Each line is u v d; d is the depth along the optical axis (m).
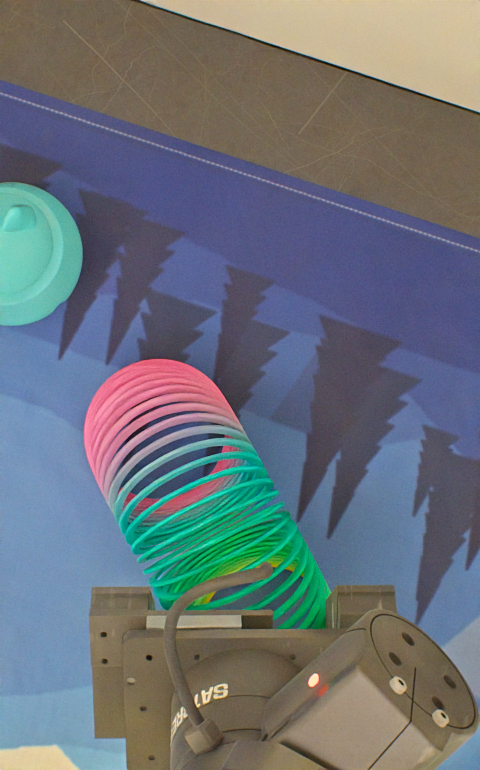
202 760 0.794
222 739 0.797
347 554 1.042
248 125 1.058
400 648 0.761
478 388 1.048
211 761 0.790
